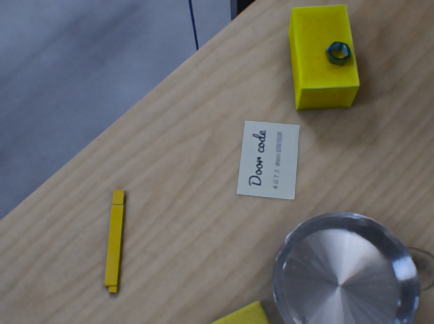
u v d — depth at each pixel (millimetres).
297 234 505
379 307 493
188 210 555
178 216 553
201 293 520
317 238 523
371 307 493
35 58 1734
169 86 619
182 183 568
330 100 573
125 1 1809
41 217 562
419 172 557
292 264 514
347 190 554
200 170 573
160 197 563
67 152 1587
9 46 1760
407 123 581
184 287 523
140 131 597
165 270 531
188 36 1734
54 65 1719
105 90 1668
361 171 562
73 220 558
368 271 507
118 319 514
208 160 577
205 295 519
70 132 1615
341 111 592
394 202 546
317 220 504
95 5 1809
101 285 529
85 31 1767
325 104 582
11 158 1590
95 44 1743
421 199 545
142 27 1760
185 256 536
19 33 1780
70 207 565
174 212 555
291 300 500
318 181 560
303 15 582
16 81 1702
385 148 571
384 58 617
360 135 579
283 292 503
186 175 572
